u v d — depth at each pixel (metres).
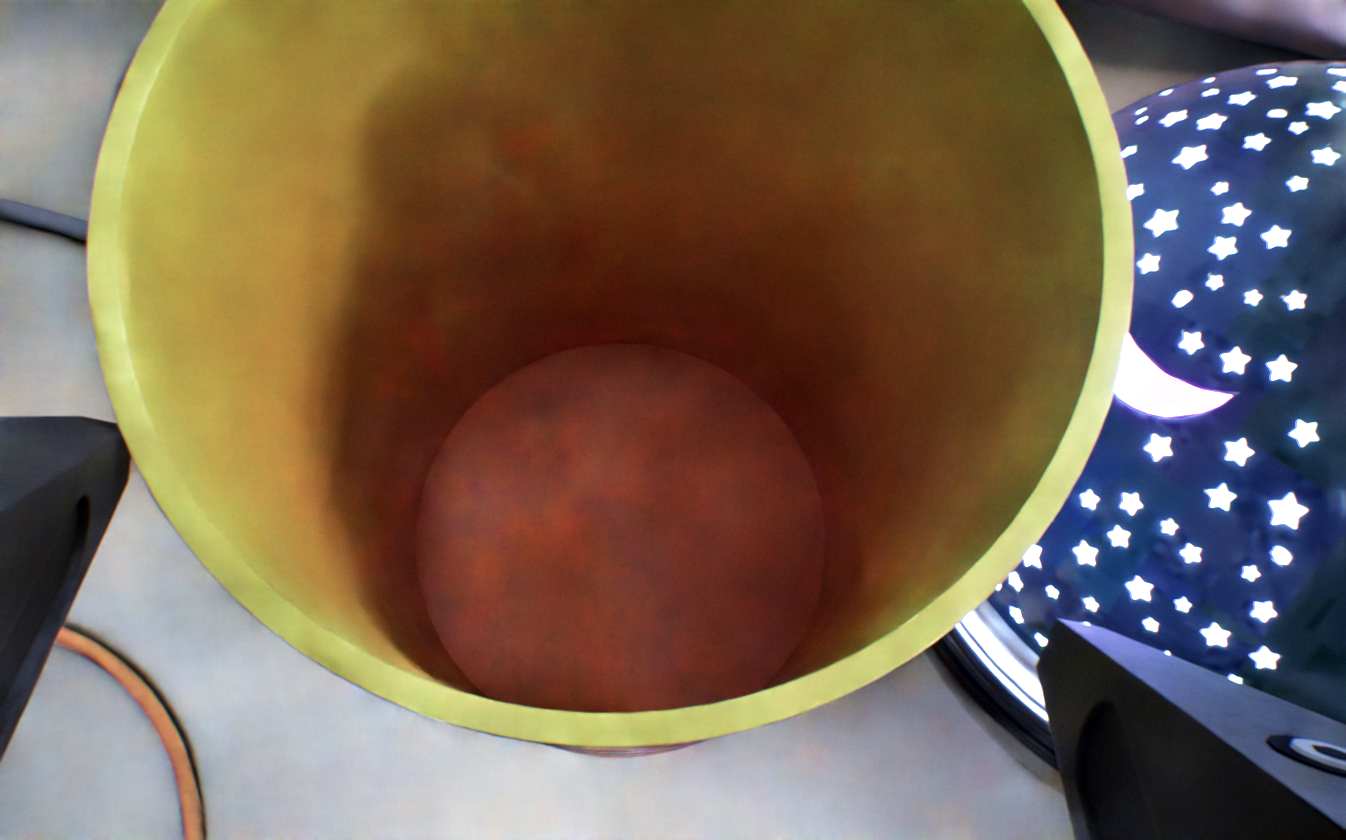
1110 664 0.127
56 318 0.360
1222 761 0.107
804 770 0.297
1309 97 0.231
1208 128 0.232
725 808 0.295
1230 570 0.214
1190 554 0.216
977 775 0.293
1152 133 0.237
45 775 0.312
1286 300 0.212
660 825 0.295
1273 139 0.225
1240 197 0.220
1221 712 0.116
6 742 0.109
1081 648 0.133
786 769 0.297
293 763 0.308
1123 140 0.241
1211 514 0.214
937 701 0.300
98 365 0.353
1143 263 0.223
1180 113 0.239
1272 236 0.216
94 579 0.330
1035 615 0.238
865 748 0.298
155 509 0.336
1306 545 0.210
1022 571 0.236
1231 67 0.358
